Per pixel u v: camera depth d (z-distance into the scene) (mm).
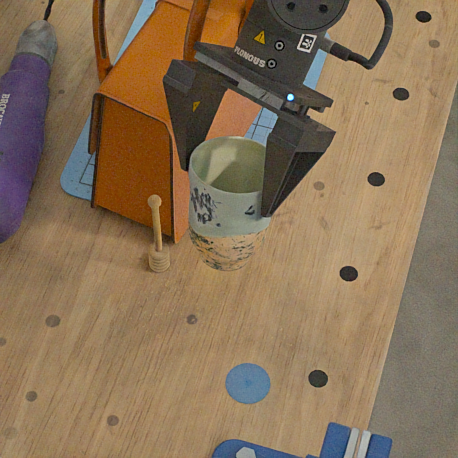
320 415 1130
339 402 1138
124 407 1131
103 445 1110
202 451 1108
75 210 1253
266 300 1198
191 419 1126
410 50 1383
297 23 876
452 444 2052
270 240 1237
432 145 1308
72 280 1207
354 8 1418
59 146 1299
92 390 1140
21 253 1223
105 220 1247
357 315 1190
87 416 1126
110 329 1177
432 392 2105
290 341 1173
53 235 1236
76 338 1171
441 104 1340
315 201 1264
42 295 1196
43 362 1156
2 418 1123
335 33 1395
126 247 1229
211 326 1180
